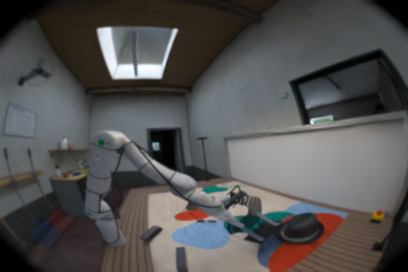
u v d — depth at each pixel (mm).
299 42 719
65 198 1144
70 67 1368
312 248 248
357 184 436
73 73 1600
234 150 1674
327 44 512
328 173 634
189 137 4101
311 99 3432
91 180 326
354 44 321
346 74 1509
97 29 768
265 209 741
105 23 700
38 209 566
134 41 1268
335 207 511
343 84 1987
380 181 305
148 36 2734
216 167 2567
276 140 1059
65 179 1211
